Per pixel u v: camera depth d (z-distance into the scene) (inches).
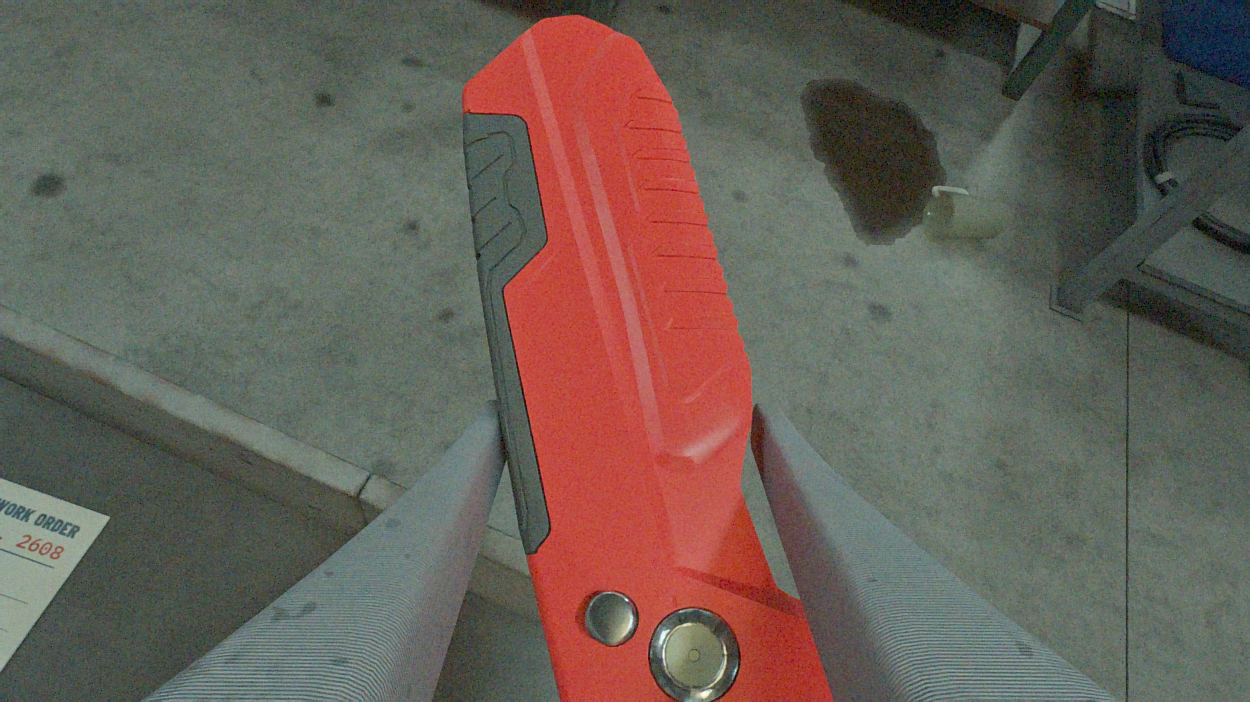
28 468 13.17
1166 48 77.06
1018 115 80.85
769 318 60.66
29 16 63.46
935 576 2.53
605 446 3.80
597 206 4.38
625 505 3.69
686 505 3.72
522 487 3.78
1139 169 67.26
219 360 50.61
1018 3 76.09
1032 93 83.44
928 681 2.04
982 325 64.31
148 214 55.51
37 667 11.69
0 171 55.19
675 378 3.93
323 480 11.23
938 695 1.98
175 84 62.42
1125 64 89.94
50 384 12.83
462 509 3.10
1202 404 64.05
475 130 4.58
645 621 3.49
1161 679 50.63
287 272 55.04
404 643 2.30
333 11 70.38
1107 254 61.98
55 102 59.30
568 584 3.57
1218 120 70.67
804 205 68.04
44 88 59.82
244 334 51.91
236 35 66.56
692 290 4.14
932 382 60.21
